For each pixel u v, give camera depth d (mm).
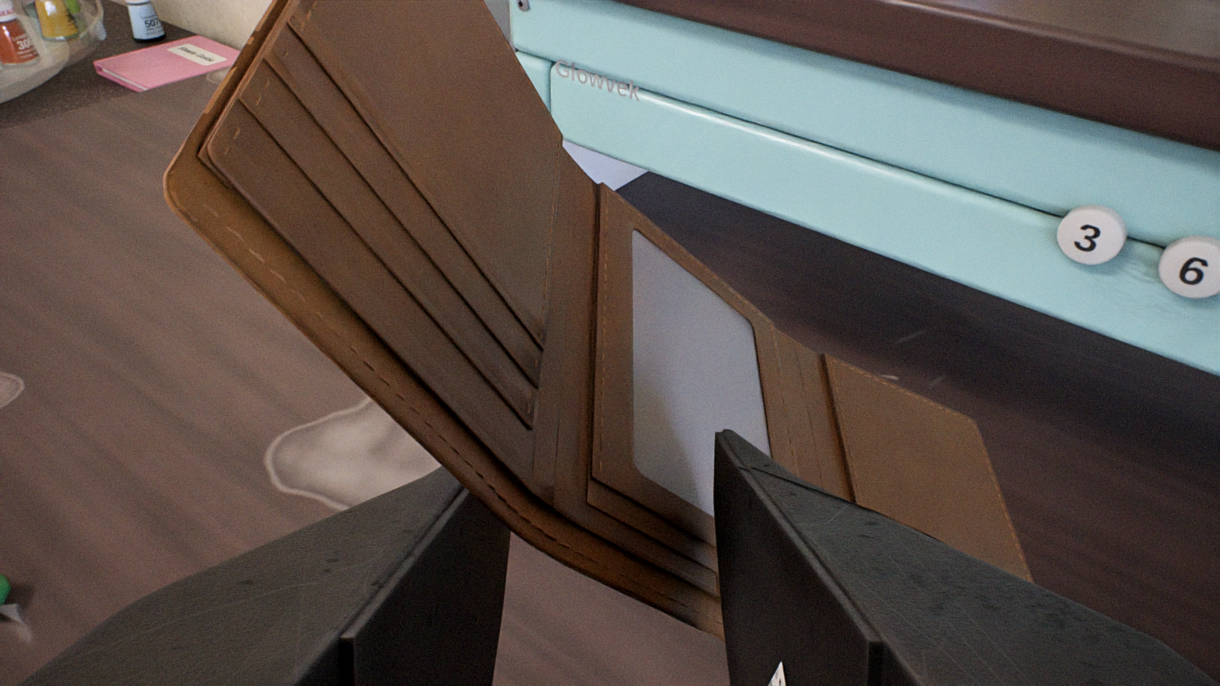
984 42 214
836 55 240
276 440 353
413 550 79
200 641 60
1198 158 205
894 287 458
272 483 334
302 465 342
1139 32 202
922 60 226
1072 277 237
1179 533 327
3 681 266
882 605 68
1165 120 198
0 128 726
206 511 322
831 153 266
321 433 357
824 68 252
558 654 278
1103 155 217
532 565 306
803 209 280
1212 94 191
